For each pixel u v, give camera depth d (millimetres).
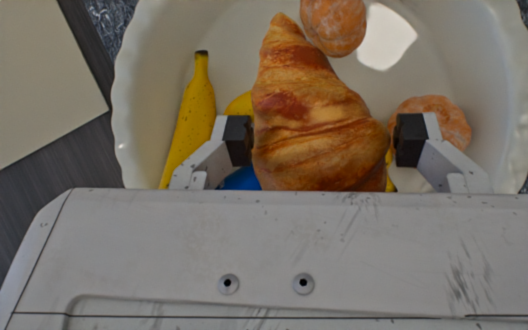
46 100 356
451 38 279
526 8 289
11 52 356
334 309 94
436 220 106
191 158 143
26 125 362
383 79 304
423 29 294
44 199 371
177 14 289
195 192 123
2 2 352
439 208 108
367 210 110
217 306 100
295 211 113
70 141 360
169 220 116
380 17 300
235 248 108
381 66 304
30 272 110
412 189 310
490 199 109
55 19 346
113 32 341
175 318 99
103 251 112
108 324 100
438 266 98
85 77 348
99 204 123
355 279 98
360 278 98
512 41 244
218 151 148
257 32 315
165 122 317
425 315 91
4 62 358
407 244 102
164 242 111
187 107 303
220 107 327
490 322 90
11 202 377
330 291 97
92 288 105
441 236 103
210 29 317
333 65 309
